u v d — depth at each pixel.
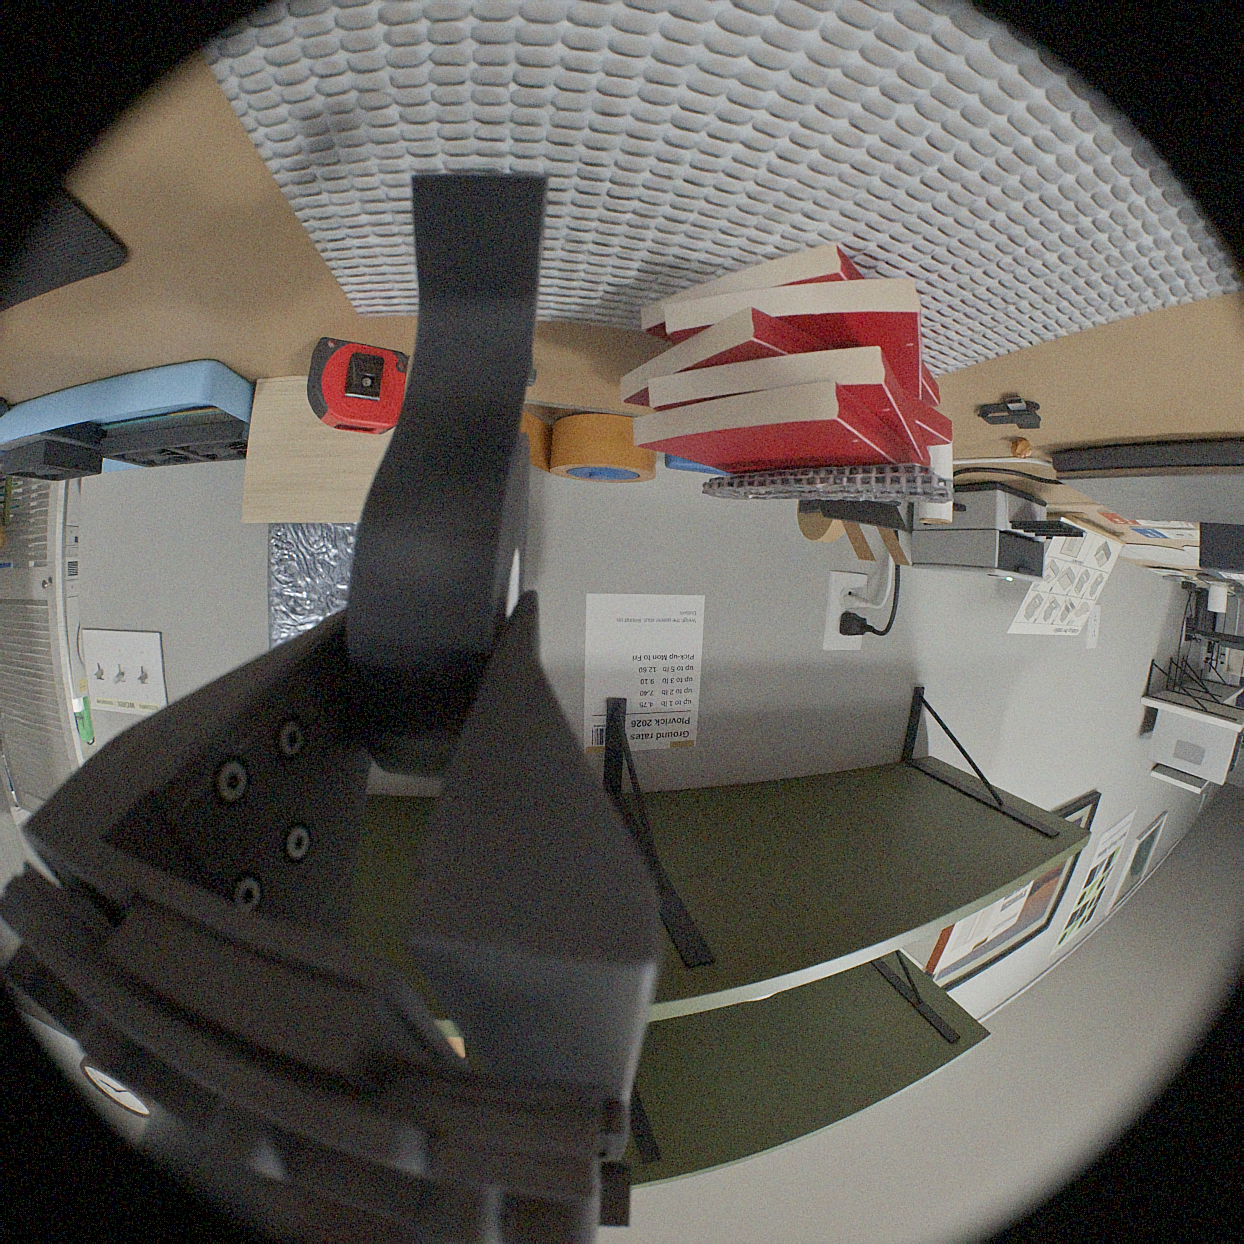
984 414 0.293
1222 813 1.871
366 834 0.461
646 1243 0.554
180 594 0.464
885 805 0.588
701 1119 0.437
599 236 0.170
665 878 0.436
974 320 0.181
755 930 0.362
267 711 0.064
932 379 0.260
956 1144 0.678
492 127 0.104
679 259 0.184
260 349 0.252
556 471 0.489
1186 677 1.257
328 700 0.081
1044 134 0.060
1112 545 0.611
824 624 0.673
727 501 0.614
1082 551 0.598
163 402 0.236
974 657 0.769
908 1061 0.481
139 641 0.449
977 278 0.149
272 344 0.249
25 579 0.936
